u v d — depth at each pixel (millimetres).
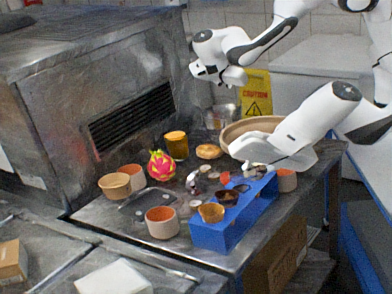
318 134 993
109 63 1495
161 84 1696
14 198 1602
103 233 1402
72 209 1521
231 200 1232
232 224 1315
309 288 1897
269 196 1432
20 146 1398
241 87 3277
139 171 1579
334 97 933
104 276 1116
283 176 1401
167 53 1712
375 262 1882
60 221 1443
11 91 1245
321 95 949
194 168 1627
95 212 1465
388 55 1617
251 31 3304
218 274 1169
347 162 2714
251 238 1274
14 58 1322
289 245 1839
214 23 3422
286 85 2615
